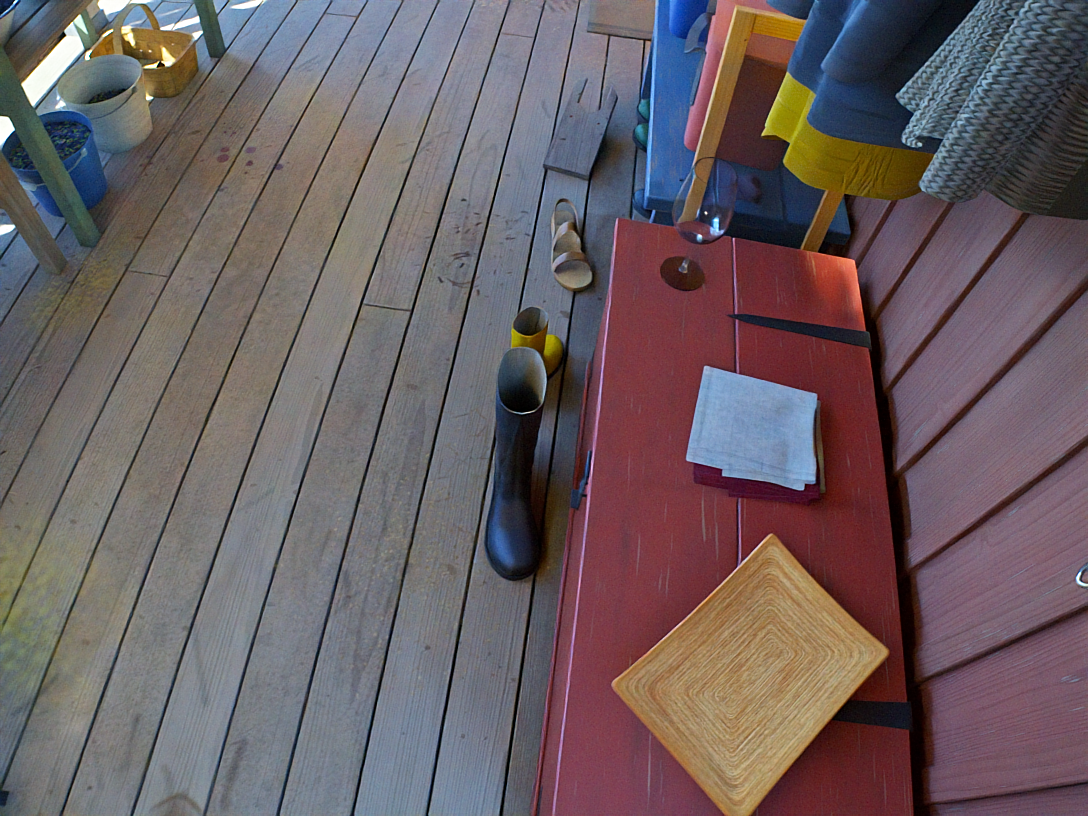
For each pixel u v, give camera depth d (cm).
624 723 78.0
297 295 165.9
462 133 201.1
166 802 108.5
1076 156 48.9
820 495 95.1
